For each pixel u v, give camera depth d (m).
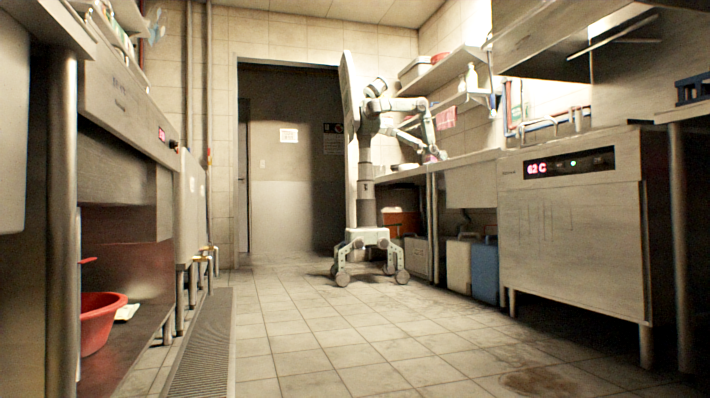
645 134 1.176
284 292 2.426
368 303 2.099
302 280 2.835
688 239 1.102
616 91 1.866
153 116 1.084
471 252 2.163
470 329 1.609
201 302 2.173
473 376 1.159
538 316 1.775
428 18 3.822
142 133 0.956
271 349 1.423
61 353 0.523
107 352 0.995
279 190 4.911
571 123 2.200
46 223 0.528
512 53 1.703
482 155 1.970
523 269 1.659
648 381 1.106
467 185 2.222
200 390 1.099
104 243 1.209
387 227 3.549
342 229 5.125
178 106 3.374
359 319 1.795
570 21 1.405
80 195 0.703
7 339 0.562
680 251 1.105
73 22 0.513
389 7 3.600
